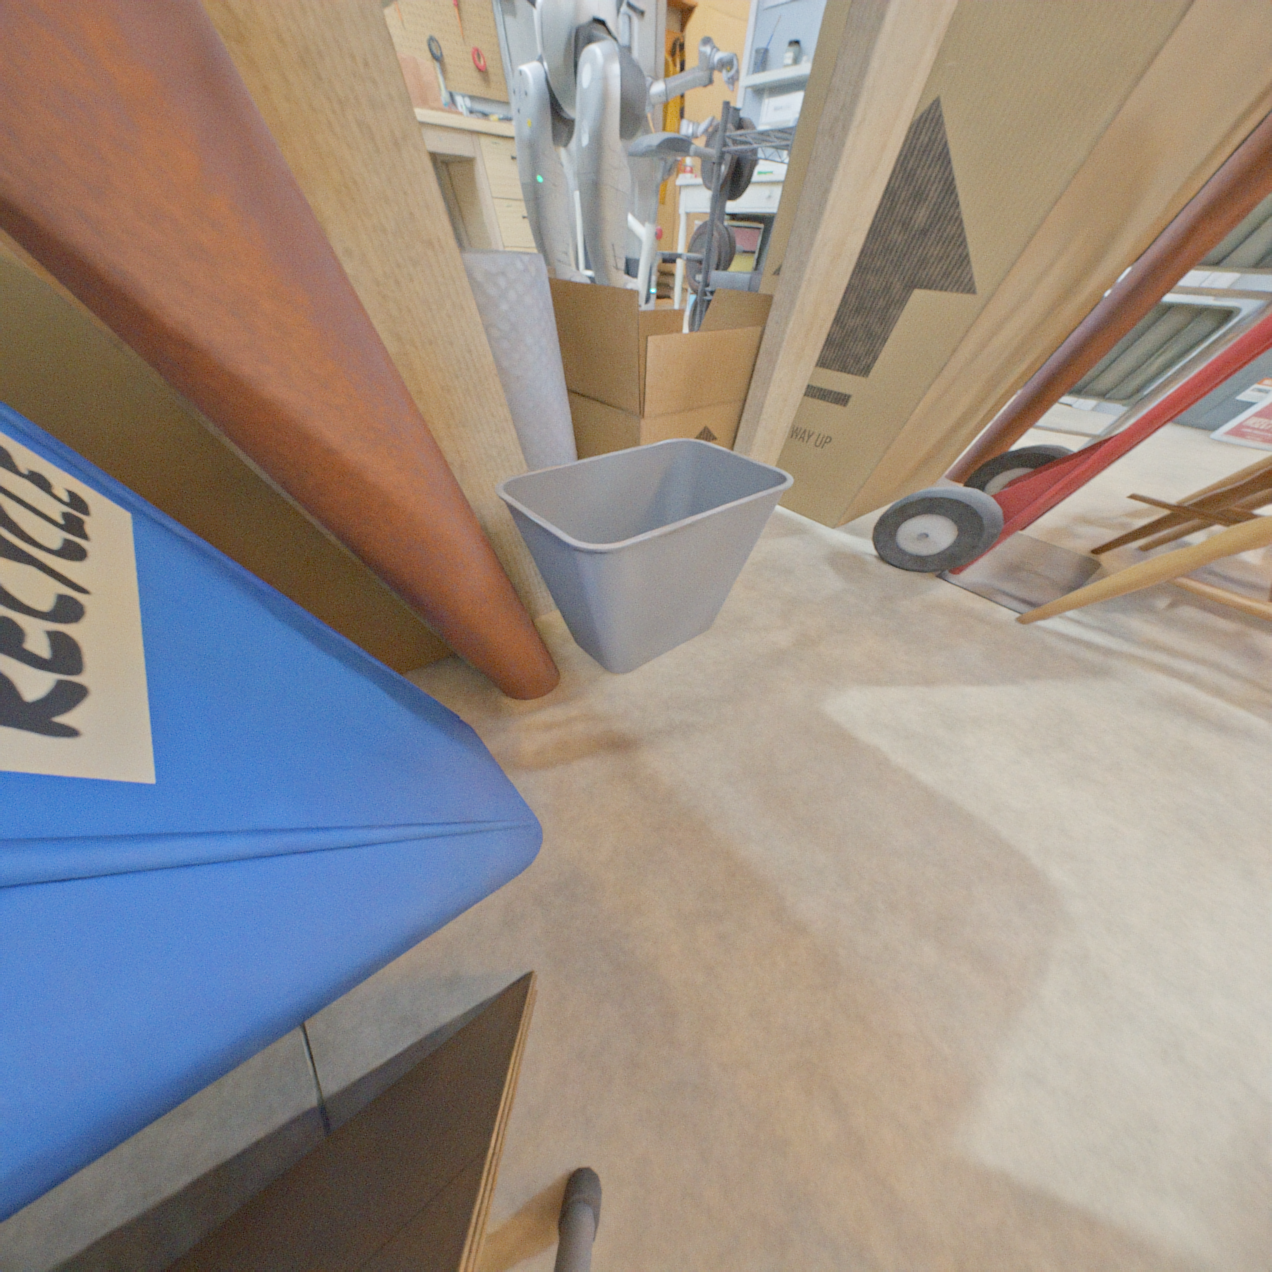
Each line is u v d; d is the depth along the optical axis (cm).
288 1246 17.9
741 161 121.1
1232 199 54.5
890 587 68.5
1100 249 50.7
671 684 51.7
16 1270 21.5
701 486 43.1
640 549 27.6
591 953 32.0
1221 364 37.2
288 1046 27.7
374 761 16.3
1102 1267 22.8
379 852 12.2
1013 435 87.7
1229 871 38.2
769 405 50.8
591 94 62.3
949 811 41.3
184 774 8.1
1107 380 84.7
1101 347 71.3
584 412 52.8
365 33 16.5
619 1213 23.5
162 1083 7.2
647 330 54.1
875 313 53.8
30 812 5.5
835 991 30.9
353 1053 27.6
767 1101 26.8
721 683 52.1
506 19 198.4
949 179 42.0
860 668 54.9
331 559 33.2
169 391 17.6
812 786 42.6
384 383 15.9
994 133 38.2
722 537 34.1
